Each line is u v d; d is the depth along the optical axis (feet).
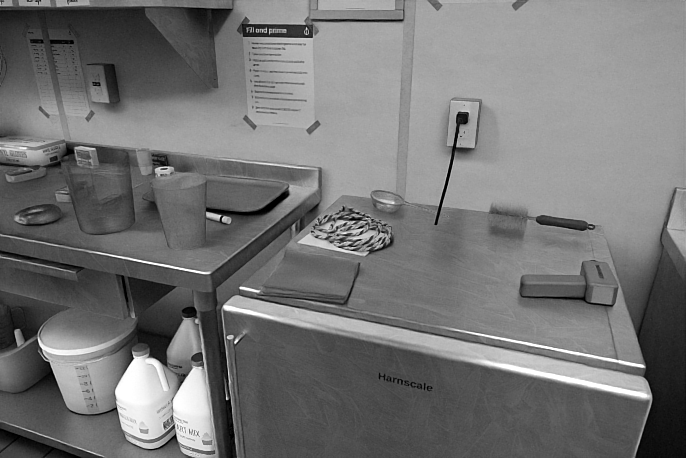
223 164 5.127
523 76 3.966
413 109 4.357
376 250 3.560
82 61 5.378
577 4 3.670
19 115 5.982
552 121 4.014
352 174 4.780
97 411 5.101
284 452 3.160
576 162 4.064
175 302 6.234
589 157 4.017
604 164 3.998
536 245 3.648
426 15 4.046
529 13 3.795
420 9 4.045
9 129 6.125
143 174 5.253
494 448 2.592
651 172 3.905
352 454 2.960
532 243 3.680
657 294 3.980
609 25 3.650
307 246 3.619
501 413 2.499
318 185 4.842
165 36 4.197
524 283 2.920
